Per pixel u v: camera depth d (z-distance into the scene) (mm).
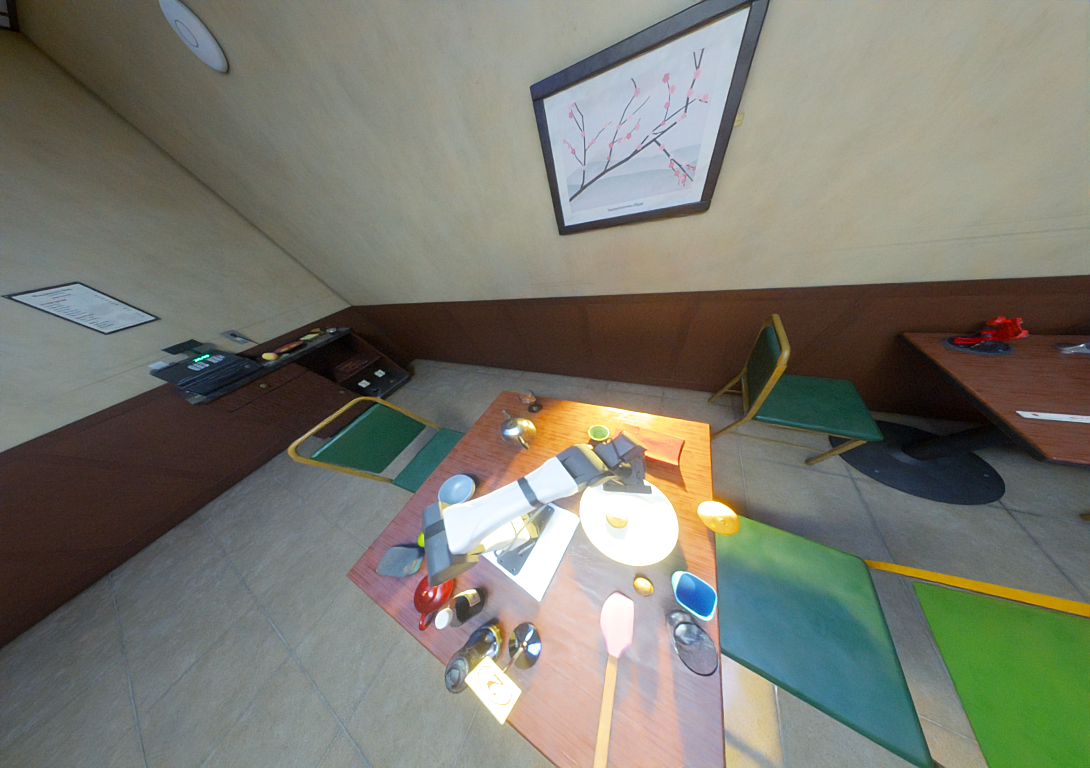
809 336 1060
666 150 696
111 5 832
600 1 533
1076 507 879
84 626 1230
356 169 1068
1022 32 429
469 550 281
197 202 1469
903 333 906
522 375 2259
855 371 1139
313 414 1833
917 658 701
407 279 1654
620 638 431
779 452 1241
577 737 368
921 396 1140
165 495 1573
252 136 1092
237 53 835
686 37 532
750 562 655
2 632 1219
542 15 572
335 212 1331
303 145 1050
